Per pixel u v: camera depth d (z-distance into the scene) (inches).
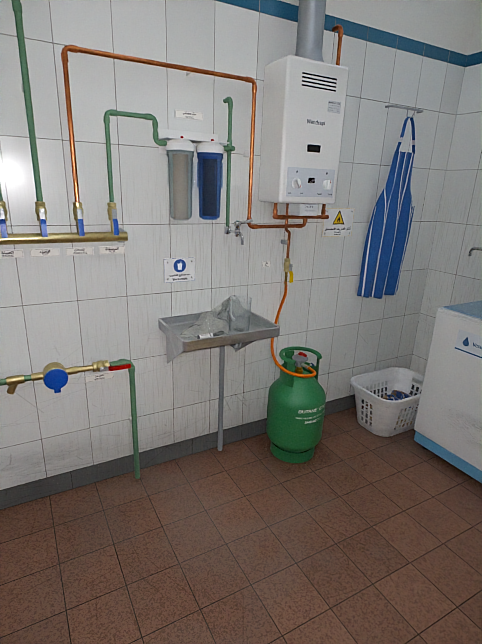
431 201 97.98
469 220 93.73
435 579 60.06
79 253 63.52
